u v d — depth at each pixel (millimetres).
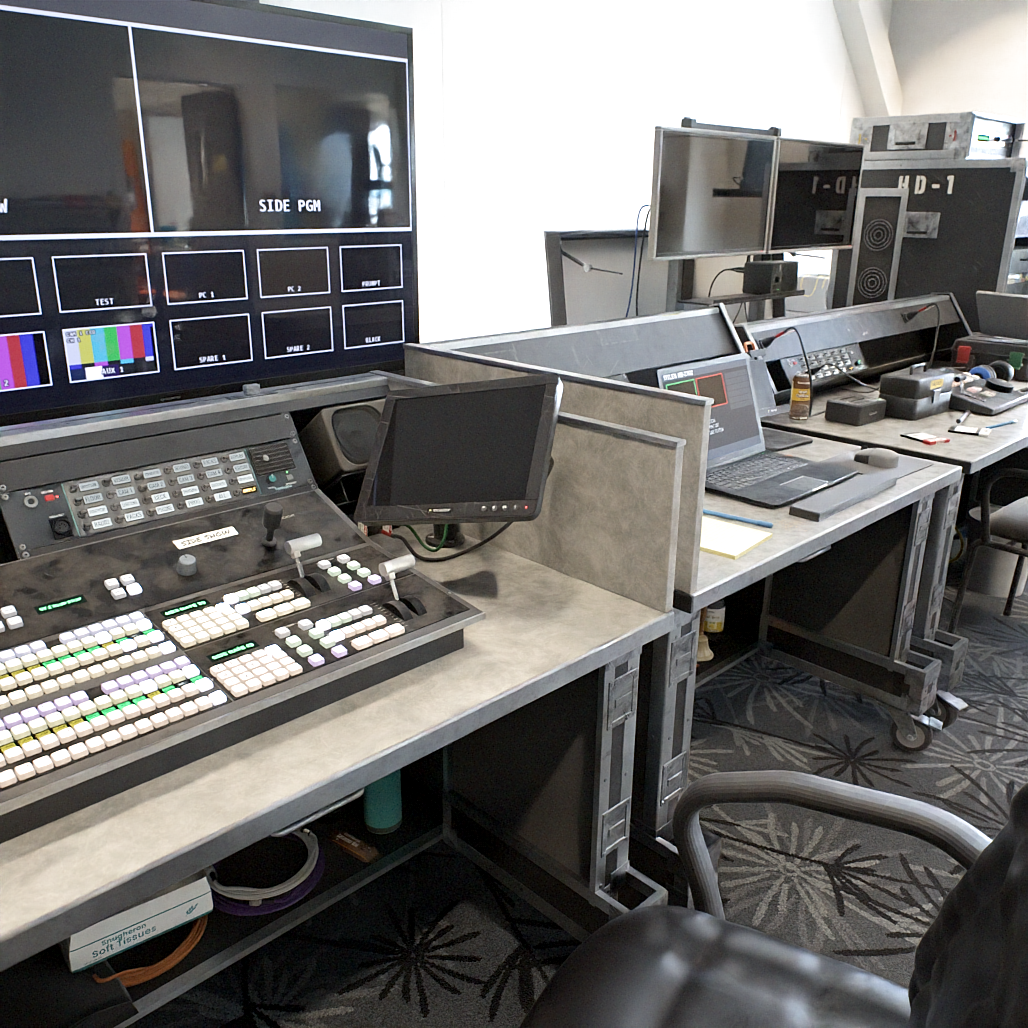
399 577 1313
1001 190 3383
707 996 1017
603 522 1438
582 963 1086
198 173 1732
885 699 2331
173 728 967
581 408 1535
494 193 4381
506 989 1643
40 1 1488
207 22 1678
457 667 1223
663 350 2322
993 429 2522
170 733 960
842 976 1045
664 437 1323
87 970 1458
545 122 4501
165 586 1216
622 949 1091
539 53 4372
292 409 1616
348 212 1976
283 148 1838
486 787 1700
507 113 4322
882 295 3780
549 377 1383
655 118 5056
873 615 2318
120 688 1019
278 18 1769
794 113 5988
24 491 1308
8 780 868
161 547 1277
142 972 1479
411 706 1128
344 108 1911
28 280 1572
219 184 1765
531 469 1318
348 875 1714
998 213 3407
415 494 1390
